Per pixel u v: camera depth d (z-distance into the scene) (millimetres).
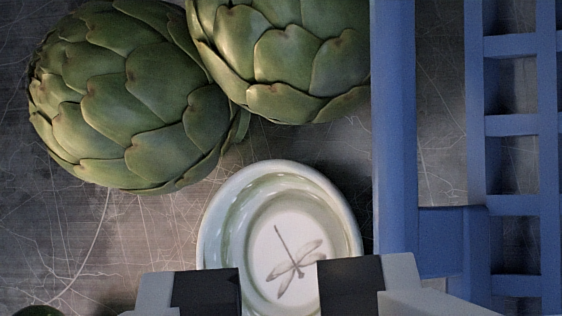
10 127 884
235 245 779
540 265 695
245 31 668
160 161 731
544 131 678
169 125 727
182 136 729
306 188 753
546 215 677
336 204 732
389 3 627
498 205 691
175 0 818
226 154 797
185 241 811
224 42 677
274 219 768
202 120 730
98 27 726
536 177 697
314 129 766
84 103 718
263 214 771
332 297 220
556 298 673
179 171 741
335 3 665
